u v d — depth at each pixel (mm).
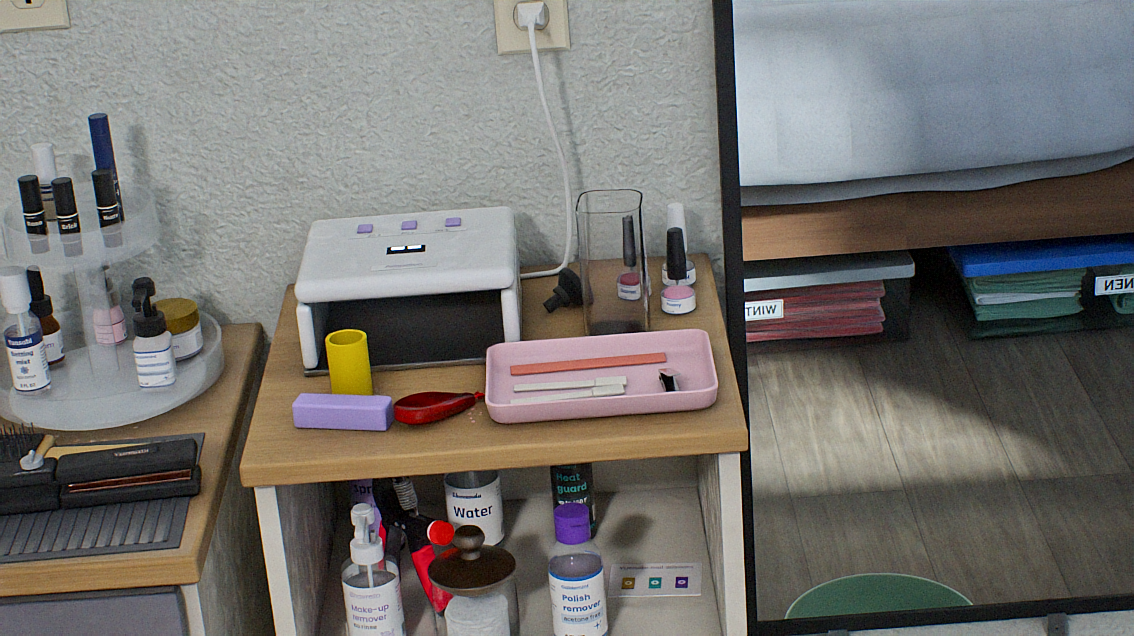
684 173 2085
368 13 2013
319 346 1927
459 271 1878
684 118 2062
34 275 2004
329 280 1879
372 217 2016
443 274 1877
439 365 1908
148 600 1728
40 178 1951
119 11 2006
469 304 2023
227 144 2062
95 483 1787
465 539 1889
